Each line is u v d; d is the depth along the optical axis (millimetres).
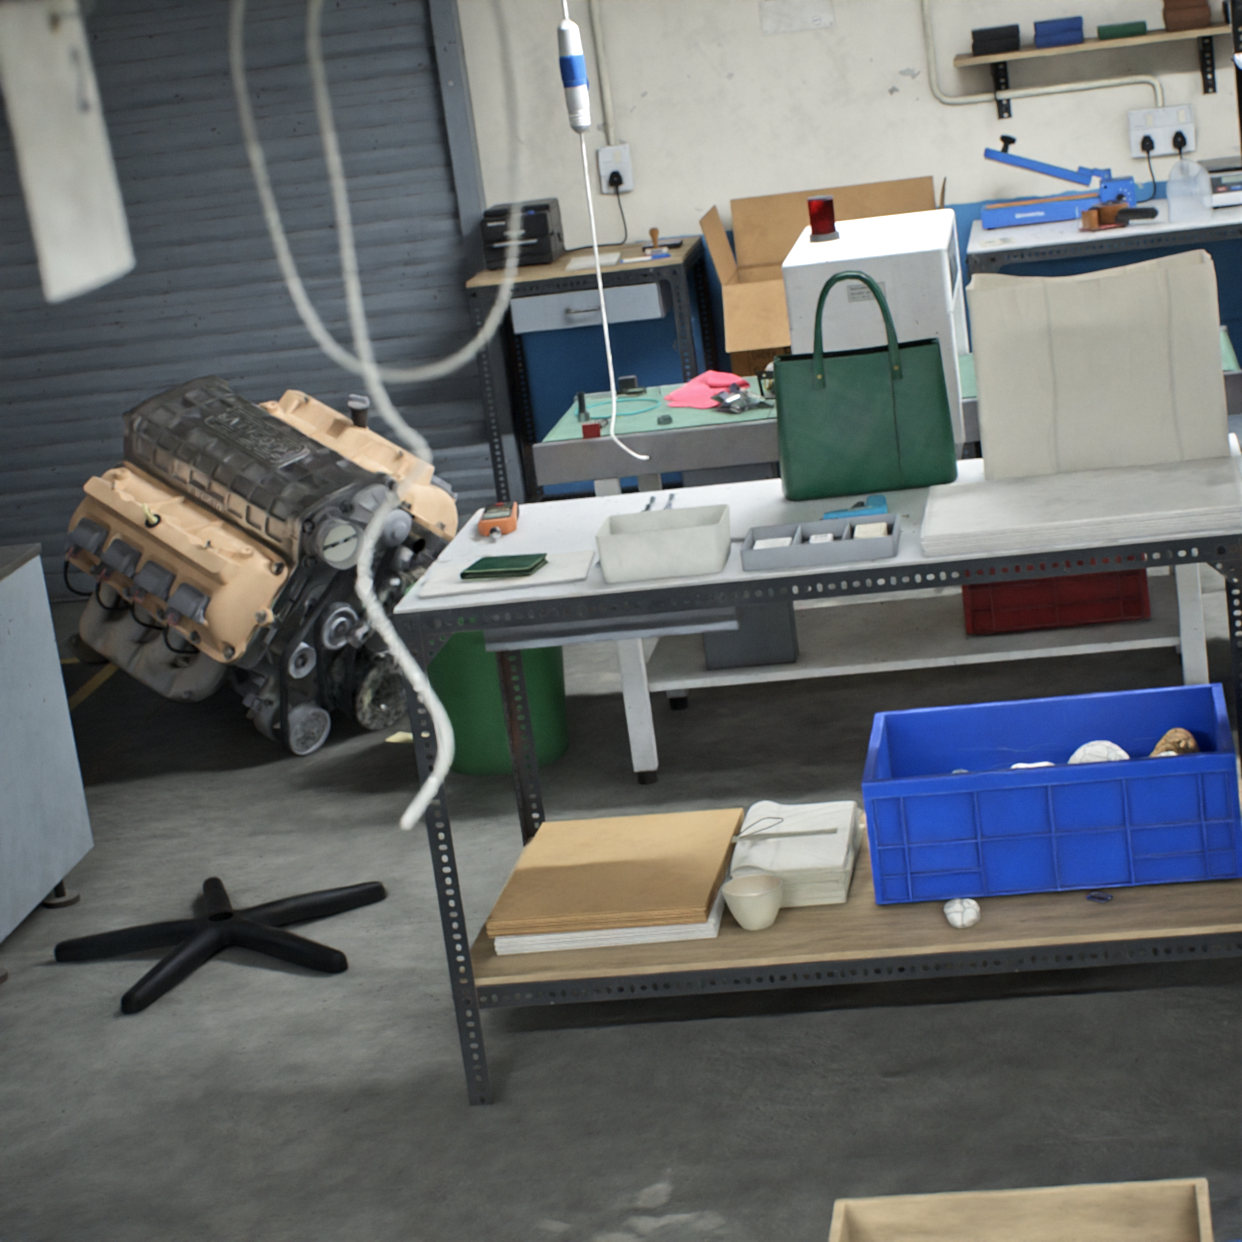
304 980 5413
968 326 8458
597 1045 4914
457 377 8657
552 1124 4619
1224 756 4593
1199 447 4770
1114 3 8163
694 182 8466
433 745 4581
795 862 4823
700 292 8526
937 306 5960
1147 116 8192
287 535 6758
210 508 6960
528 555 4685
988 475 4832
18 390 8874
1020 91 8239
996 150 8061
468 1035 4702
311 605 6863
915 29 8261
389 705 7065
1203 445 4768
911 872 4734
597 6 8354
